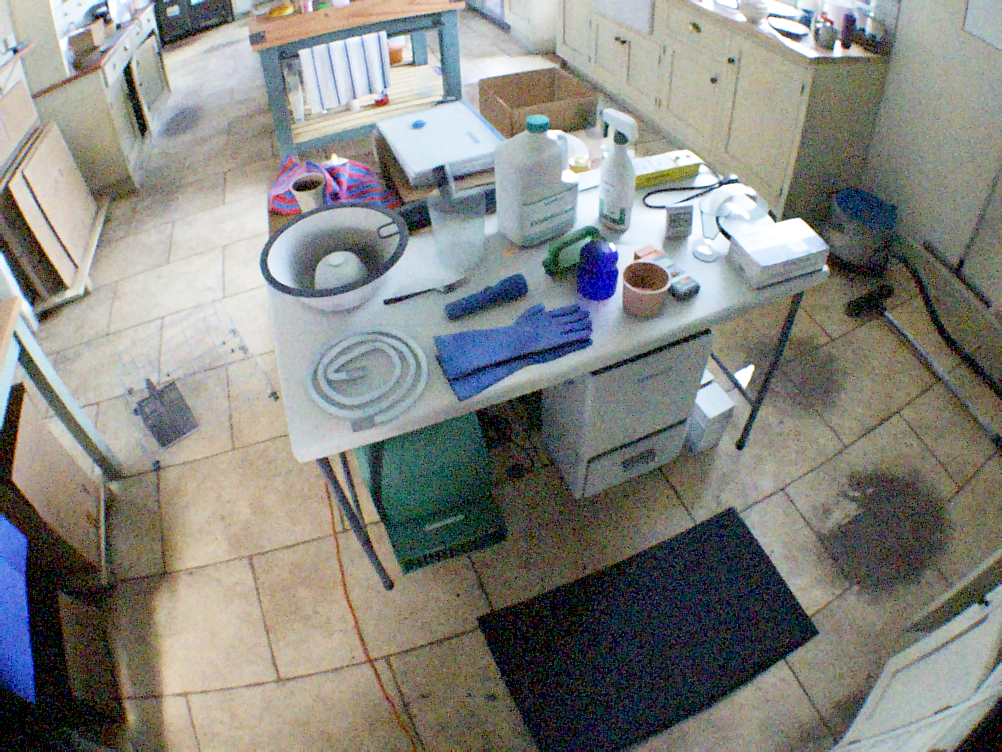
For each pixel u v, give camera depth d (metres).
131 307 2.324
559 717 1.163
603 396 1.299
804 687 1.143
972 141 1.835
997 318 1.853
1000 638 0.588
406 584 1.462
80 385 1.965
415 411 0.998
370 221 1.286
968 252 1.955
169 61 5.351
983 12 1.492
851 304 2.144
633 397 1.354
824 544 1.468
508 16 4.579
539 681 1.242
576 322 1.137
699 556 1.486
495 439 1.823
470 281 1.246
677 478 1.695
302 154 3.291
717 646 1.277
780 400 1.890
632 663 1.267
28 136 2.262
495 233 1.370
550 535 1.575
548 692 1.218
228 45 5.436
